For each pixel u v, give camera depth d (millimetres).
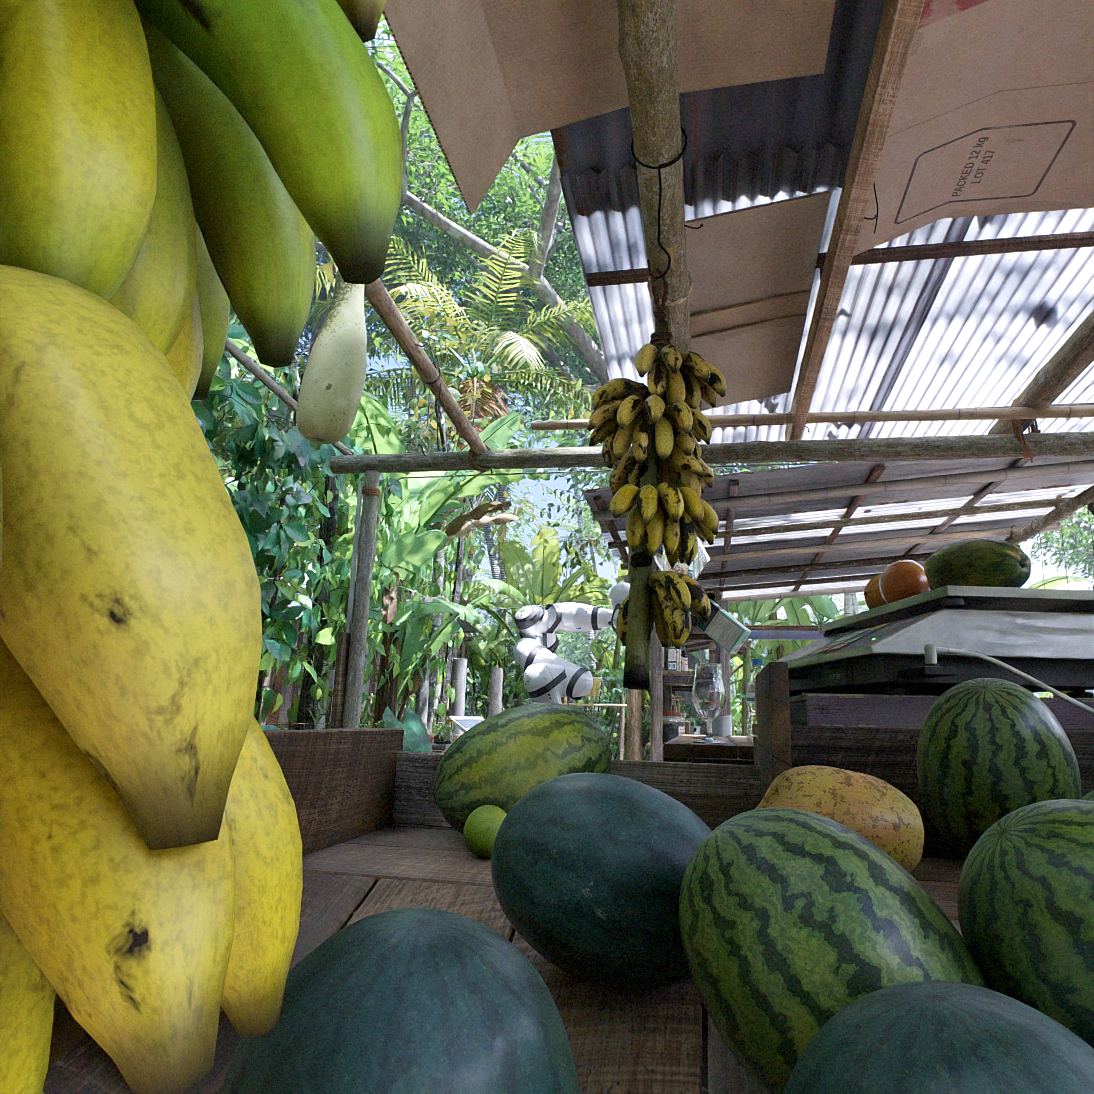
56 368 128
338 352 1443
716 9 1137
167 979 125
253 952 175
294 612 4154
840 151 1428
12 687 140
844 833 410
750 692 1850
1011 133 1327
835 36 1208
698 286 1750
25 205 159
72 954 127
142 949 126
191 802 129
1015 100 1261
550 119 1262
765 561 5972
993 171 1412
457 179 1097
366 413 5380
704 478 1156
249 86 200
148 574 121
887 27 1069
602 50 1175
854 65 1273
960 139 1334
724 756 1647
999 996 257
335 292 1502
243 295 261
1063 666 948
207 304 306
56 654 120
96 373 133
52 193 160
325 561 4032
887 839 647
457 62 1024
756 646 14627
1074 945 347
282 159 204
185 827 130
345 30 209
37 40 160
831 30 1199
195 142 248
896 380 2239
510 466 2538
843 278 1596
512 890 515
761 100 1349
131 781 126
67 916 128
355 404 1466
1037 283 1779
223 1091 277
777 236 1602
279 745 737
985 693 745
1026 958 361
